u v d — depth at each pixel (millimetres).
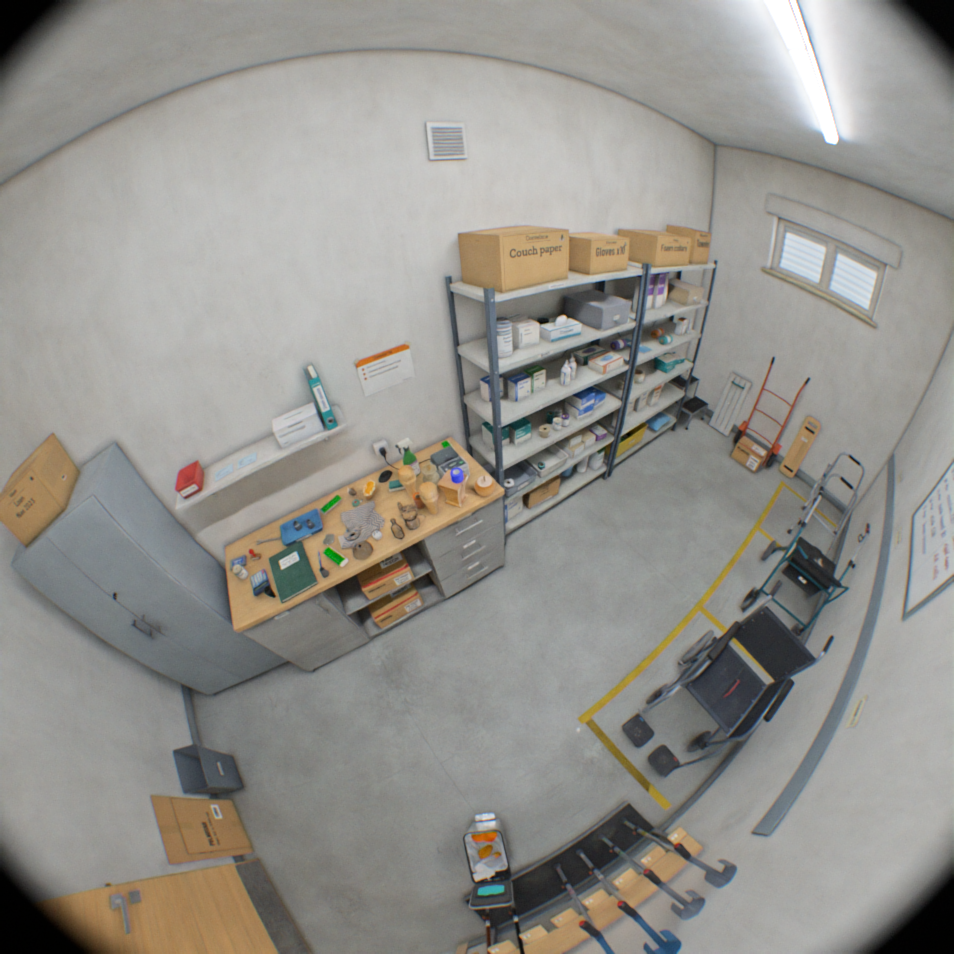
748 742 1177
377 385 1732
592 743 1515
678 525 2581
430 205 1316
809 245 1774
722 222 2342
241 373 1283
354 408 1731
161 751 969
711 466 3029
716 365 3260
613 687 1754
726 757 1223
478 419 2291
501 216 1526
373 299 1458
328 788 1334
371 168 1073
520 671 1908
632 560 2407
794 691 1184
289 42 422
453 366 1938
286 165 881
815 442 2470
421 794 1353
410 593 2124
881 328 1389
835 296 1778
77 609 775
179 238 800
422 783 1407
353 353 1559
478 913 710
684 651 1833
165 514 1283
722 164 1929
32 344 499
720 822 689
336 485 1932
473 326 1853
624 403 2512
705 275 2848
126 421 1009
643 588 2226
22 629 457
